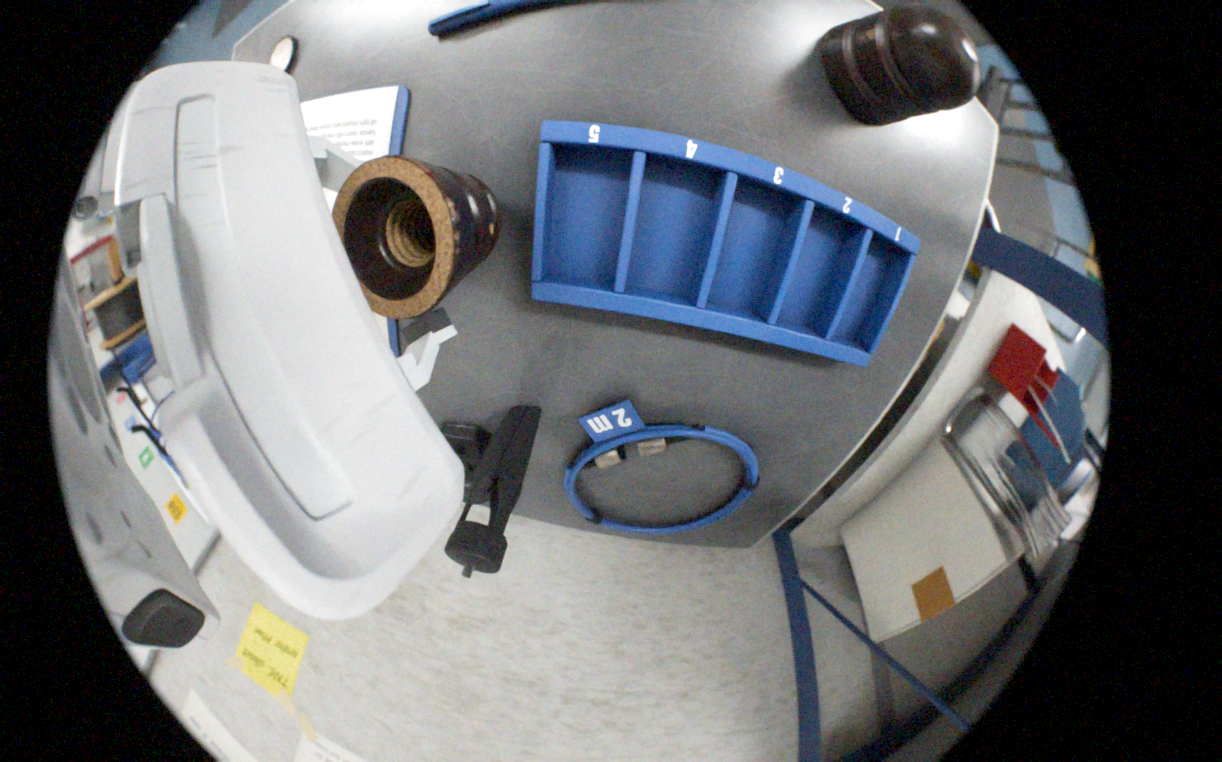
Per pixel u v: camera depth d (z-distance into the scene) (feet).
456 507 0.294
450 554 0.460
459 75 0.384
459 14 0.277
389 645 0.713
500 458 0.634
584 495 1.037
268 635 0.495
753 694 0.667
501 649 0.823
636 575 1.162
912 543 0.603
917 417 0.635
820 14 0.186
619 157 0.448
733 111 0.371
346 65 0.340
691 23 0.282
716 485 0.916
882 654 0.366
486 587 1.024
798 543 1.135
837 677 0.622
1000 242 0.254
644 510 1.047
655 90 0.377
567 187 0.491
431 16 0.294
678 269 0.548
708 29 0.283
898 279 0.400
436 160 0.491
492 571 0.473
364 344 0.256
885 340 0.537
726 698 0.673
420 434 0.290
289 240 0.189
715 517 0.976
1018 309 0.300
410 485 0.257
